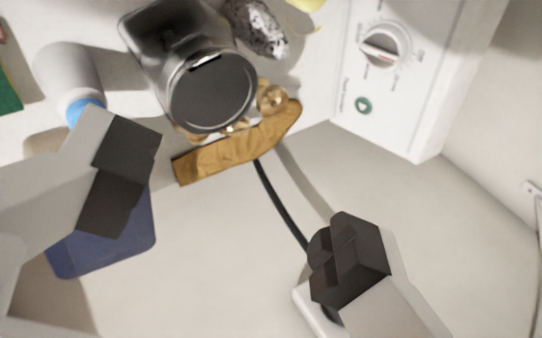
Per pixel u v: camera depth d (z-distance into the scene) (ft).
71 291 2.154
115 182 0.219
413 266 2.237
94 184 0.220
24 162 0.189
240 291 2.148
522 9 1.942
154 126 1.825
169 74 1.237
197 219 2.452
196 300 2.117
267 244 2.335
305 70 2.094
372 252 0.292
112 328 2.023
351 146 2.853
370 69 2.055
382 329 0.287
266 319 2.048
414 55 1.850
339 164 2.741
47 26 1.322
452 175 2.671
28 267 2.248
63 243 1.545
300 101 2.239
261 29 1.485
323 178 2.660
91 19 1.378
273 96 1.981
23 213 0.180
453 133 2.637
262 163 2.751
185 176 2.106
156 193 2.586
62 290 2.158
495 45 2.136
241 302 2.108
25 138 1.518
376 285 0.290
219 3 1.587
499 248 2.308
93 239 1.610
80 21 1.364
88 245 1.619
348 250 0.290
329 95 2.338
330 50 2.091
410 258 2.270
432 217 2.452
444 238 2.354
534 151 2.189
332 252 0.315
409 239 2.351
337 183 2.631
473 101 2.401
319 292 0.302
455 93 1.910
